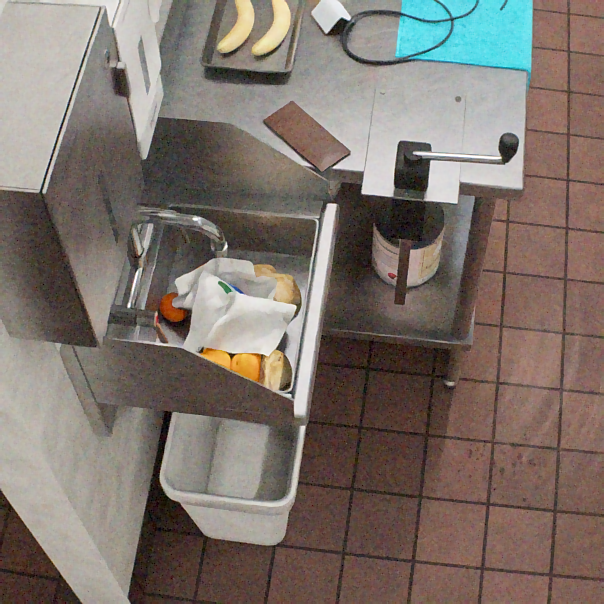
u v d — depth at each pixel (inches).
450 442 110.82
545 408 112.29
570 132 128.71
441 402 112.89
